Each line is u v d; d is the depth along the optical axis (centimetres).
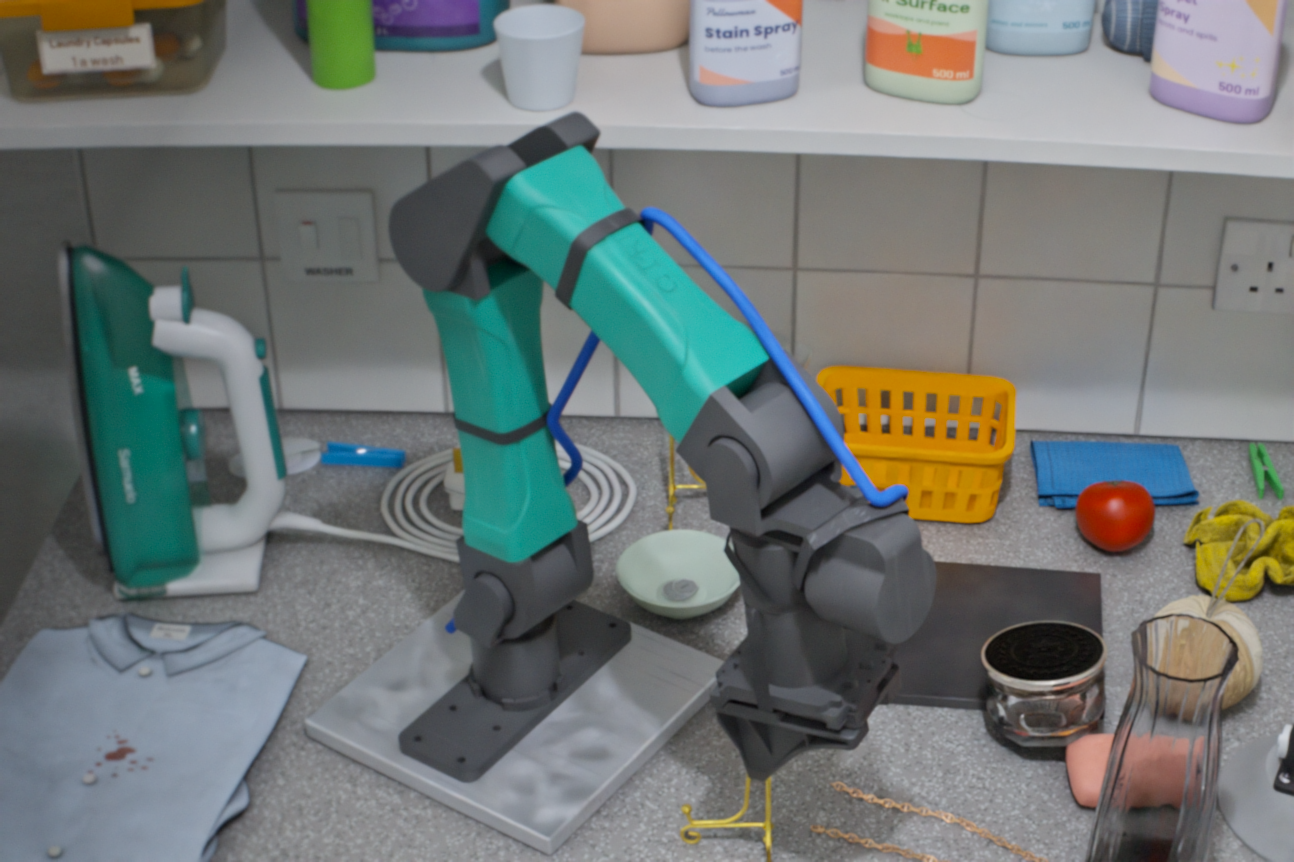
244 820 137.5
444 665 149.5
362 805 139.6
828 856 139.1
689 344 115.9
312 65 138.2
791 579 120.4
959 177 166.8
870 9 138.5
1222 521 167.6
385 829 137.9
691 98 139.5
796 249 170.6
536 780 140.5
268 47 144.3
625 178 165.7
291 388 176.6
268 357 174.5
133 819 134.0
